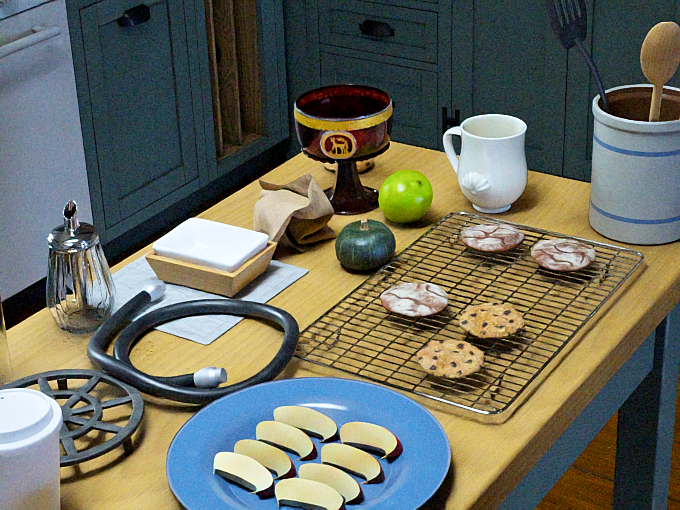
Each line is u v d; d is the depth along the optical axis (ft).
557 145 12.013
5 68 10.089
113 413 4.699
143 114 11.576
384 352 4.990
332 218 5.983
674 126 5.418
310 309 5.285
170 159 12.009
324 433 4.464
